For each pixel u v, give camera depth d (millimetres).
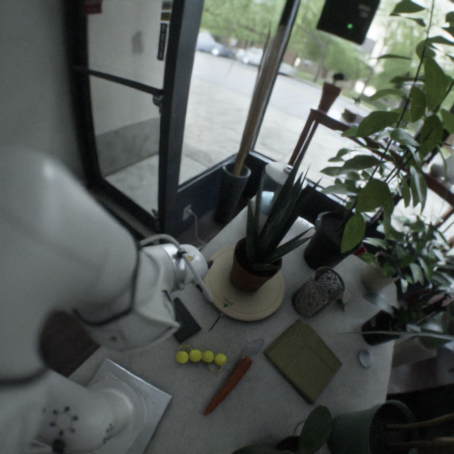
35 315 70
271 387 459
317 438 284
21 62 836
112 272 129
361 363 523
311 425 298
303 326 589
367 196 457
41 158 78
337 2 866
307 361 508
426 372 1184
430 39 315
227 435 367
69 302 102
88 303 123
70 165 1565
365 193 458
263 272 554
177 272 307
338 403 443
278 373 486
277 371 490
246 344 528
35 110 1085
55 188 76
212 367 472
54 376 188
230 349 512
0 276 53
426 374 1172
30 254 63
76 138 1483
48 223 70
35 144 1212
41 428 136
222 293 591
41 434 135
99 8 785
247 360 475
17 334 61
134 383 396
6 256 55
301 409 427
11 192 60
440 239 493
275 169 730
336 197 1698
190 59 774
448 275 785
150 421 349
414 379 1142
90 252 99
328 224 708
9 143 1042
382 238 1564
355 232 558
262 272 556
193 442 345
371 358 536
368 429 277
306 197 439
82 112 1344
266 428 387
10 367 56
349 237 559
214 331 537
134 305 152
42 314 76
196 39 734
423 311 479
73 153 1532
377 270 672
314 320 612
